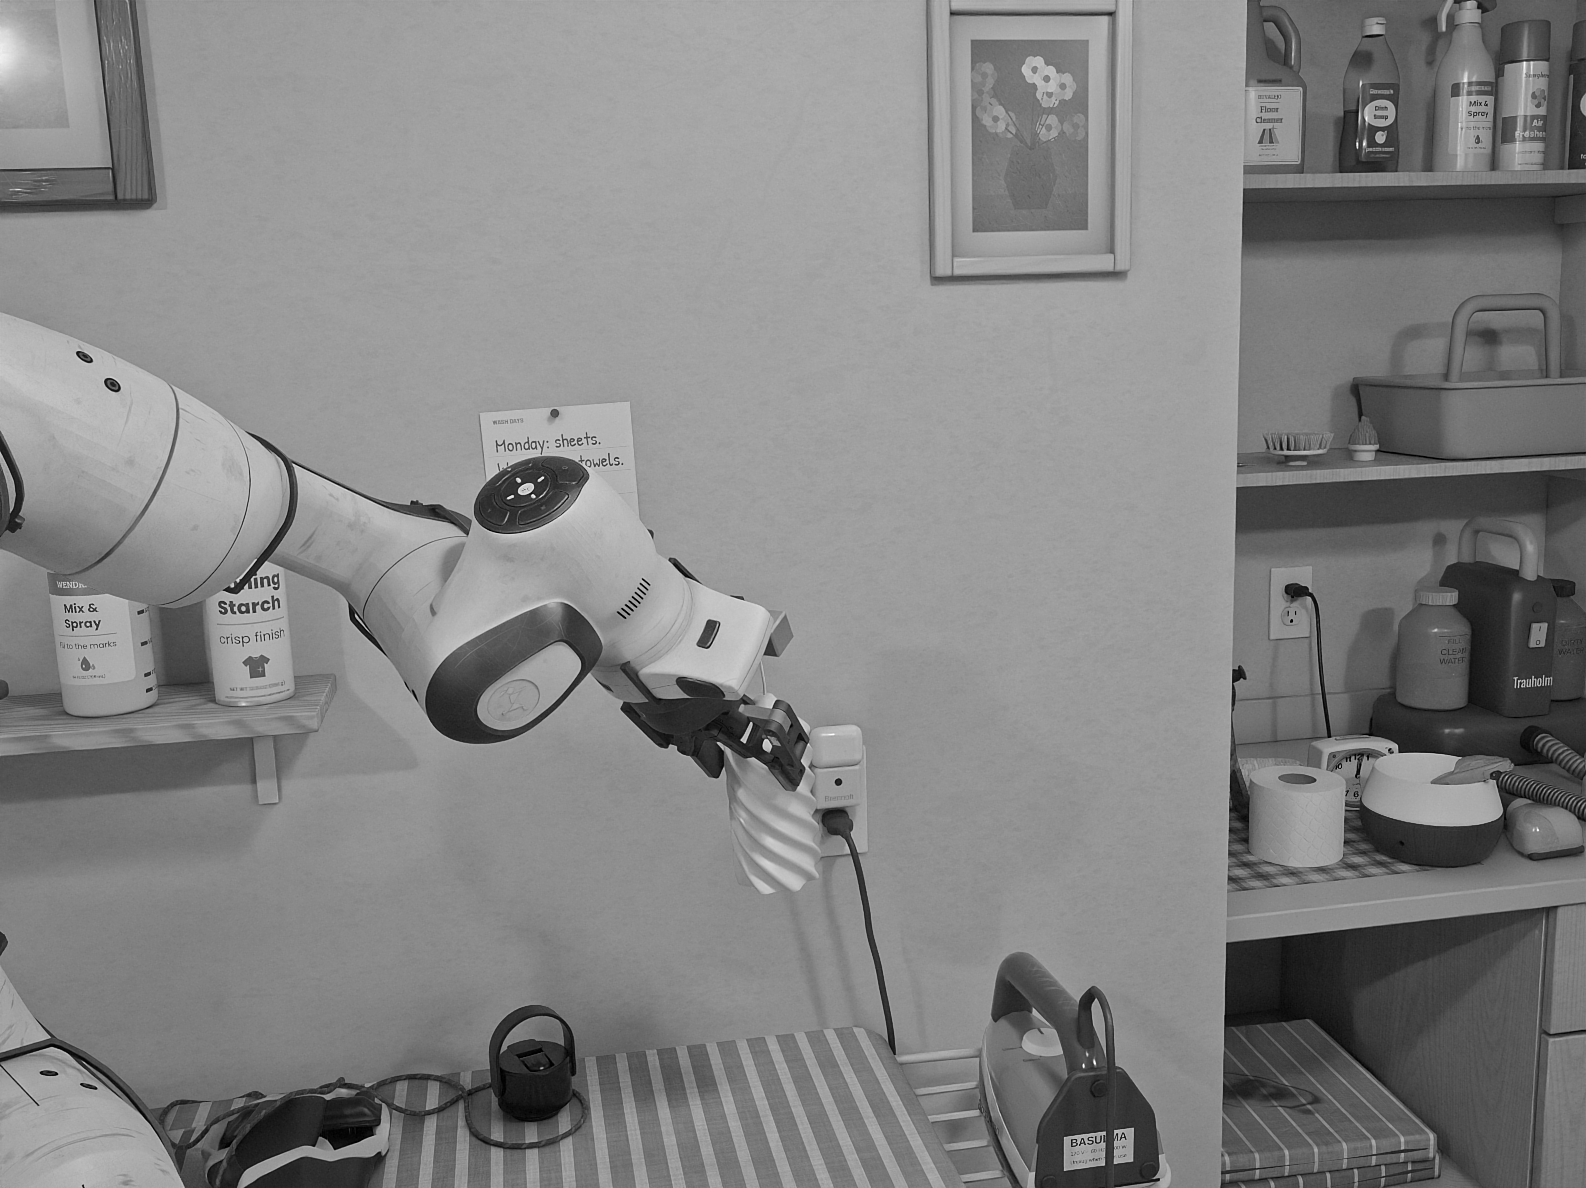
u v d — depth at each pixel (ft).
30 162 4.218
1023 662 5.054
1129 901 5.280
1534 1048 6.054
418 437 4.564
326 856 4.728
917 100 4.671
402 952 4.825
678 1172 4.181
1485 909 5.793
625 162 4.540
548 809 4.835
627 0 4.463
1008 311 4.839
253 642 4.223
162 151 4.298
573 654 3.002
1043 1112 4.050
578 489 2.927
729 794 3.827
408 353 4.517
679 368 4.675
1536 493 7.898
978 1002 5.237
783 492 4.802
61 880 4.589
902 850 5.088
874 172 4.684
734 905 5.009
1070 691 5.103
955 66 4.651
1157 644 5.134
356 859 4.747
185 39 4.260
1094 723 5.140
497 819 4.810
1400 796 5.997
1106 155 4.788
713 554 4.794
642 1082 4.682
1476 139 6.784
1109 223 4.827
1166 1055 5.413
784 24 4.558
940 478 4.891
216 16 4.265
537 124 4.475
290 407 4.480
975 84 4.672
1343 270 7.485
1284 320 7.472
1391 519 7.766
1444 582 7.590
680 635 3.197
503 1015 4.924
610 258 4.580
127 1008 4.692
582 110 4.492
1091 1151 4.008
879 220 4.712
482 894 4.842
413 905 4.806
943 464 4.885
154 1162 2.212
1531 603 7.104
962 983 5.214
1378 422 7.316
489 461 4.608
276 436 4.487
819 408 4.778
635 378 4.655
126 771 4.570
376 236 4.444
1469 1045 6.478
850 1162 4.204
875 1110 4.474
